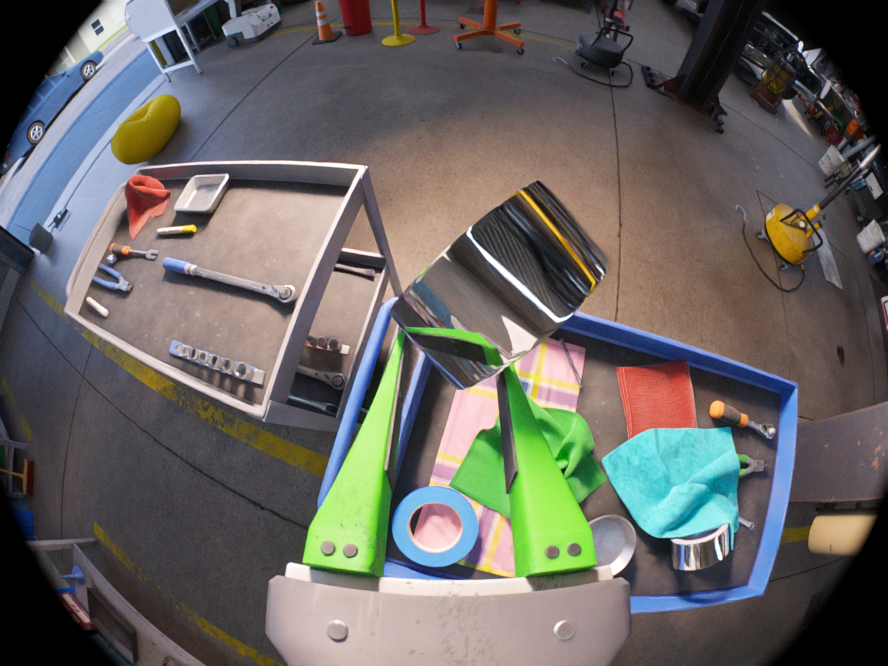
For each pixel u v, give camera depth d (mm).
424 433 503
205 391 453
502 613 67
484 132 1862
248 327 541
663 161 1826
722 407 472
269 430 1304
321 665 53
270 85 2199
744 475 439
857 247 1712
